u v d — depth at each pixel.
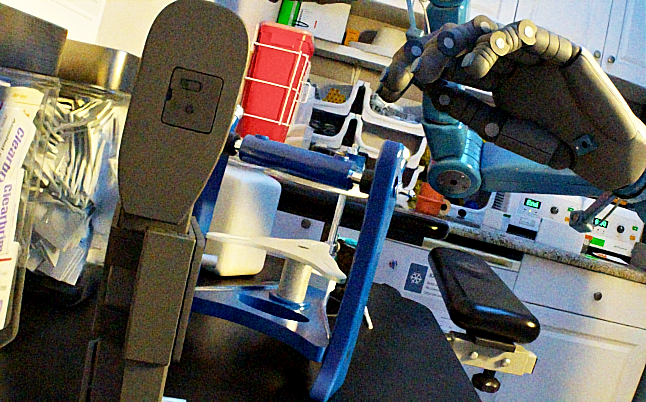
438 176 1.185
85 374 0.228
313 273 0.489
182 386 0.314
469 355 0.726
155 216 0.186
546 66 0.449
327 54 2.348
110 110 0.384
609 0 2.076
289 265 0.423
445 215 2.071
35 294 0.376
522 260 1.885
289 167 0.364
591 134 0.468
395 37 2.266
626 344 1.917
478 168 1.161
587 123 0.463
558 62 0.430
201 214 0.384
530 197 2.090
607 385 1.927
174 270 0.195
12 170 0.270
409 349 0.485
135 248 0.193
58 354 0.303
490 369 0.729
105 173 0.398
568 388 1.930
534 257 1.883
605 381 1.925
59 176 0.368
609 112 0.436
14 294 0.364
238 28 0.183
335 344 0.353
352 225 1.265
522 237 1.992
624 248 2.106
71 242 0.381
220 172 0.392
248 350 0.394
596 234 2.104
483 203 2.357
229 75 0.184
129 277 0.199
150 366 0.200
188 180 0.187
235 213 0.542
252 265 0.577
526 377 1.928
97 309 0.195
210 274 0.556
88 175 0.373
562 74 0.443
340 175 0.353
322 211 1.264
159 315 0.196
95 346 0.250
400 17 2.248
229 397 0.317
